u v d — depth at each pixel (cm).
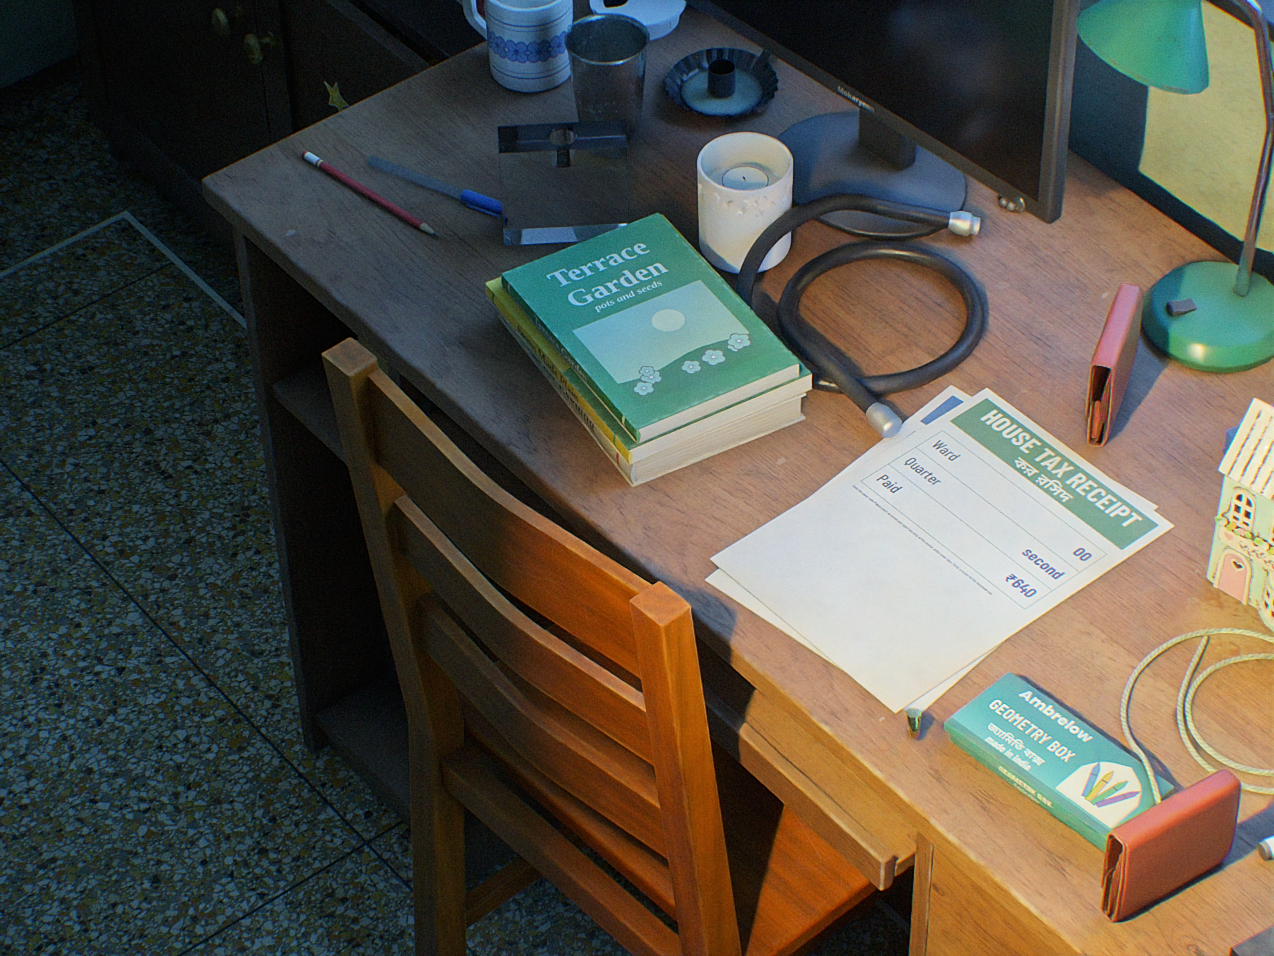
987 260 274.7
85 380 379.9
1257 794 231.4
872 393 262.1
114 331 386.1
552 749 256.0
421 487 246.9
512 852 326.4
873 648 242.4
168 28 373.6
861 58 272.1
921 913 242.6
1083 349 266.3
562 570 235.0
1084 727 233.6
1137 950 221.6
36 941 319.9
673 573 248.8
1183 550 249.3
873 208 274.3
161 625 351.0
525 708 256.8
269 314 296.3
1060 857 227.7
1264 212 277.2
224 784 334.4
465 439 275.6
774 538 251.0
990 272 273.6
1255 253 263.7
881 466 256.5
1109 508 252.5
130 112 394.8
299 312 298.8
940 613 244.8
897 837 243.1
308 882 324.8
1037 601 245.5
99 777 335.4
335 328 303.2
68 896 324.0
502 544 239.1
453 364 266.6
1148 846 218.5
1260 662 240.7
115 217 401.6
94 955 318.5
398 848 327.8
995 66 259.1
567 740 254.3
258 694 343.4
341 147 287.8
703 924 252.7
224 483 366.8
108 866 326.7
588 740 278.7
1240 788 221.3
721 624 244.8
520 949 318.2
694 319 261.1
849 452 258.1
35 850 328.4
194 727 340.2
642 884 268.4
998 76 259.5
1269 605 241.9
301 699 332.0
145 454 370.5
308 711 332.4
